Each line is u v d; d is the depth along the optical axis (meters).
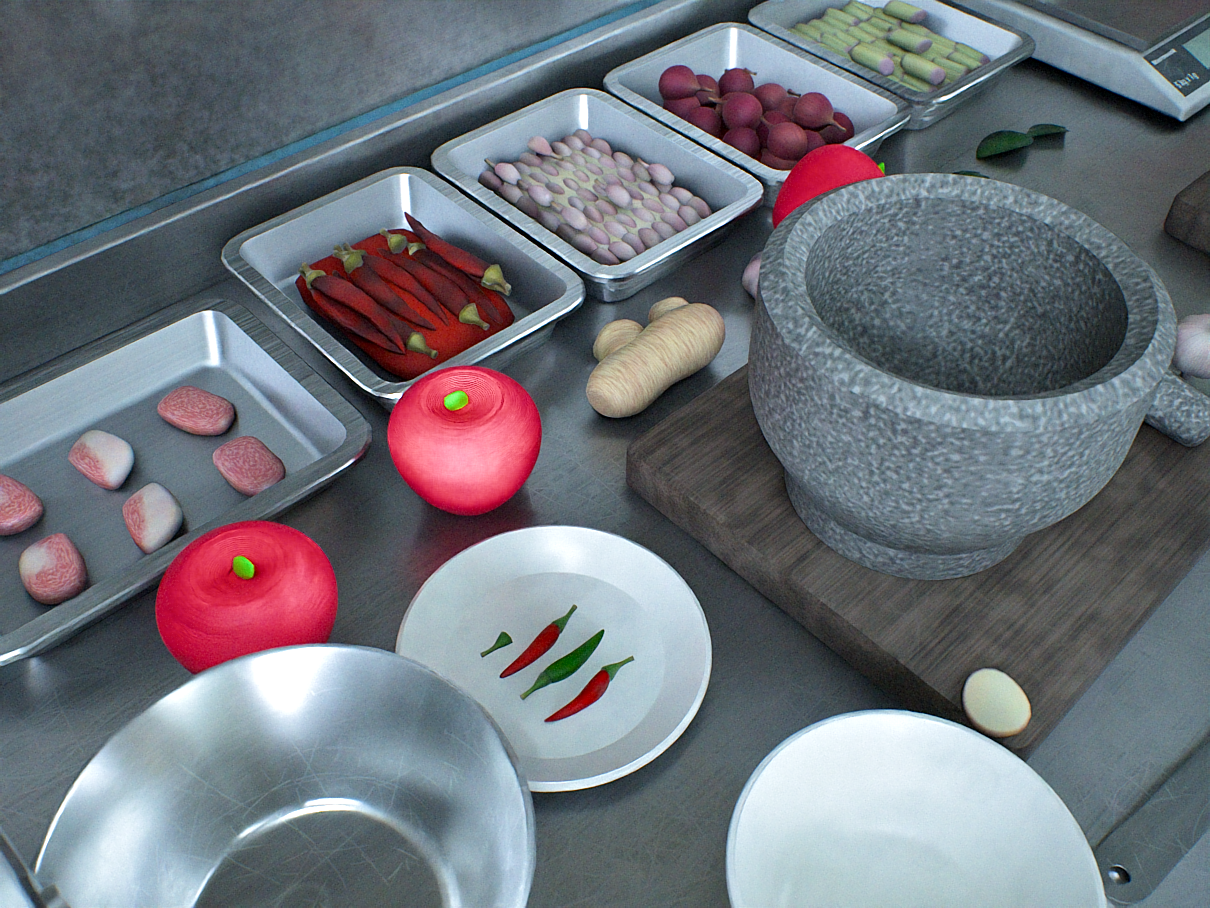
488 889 0.448
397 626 0.582
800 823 0.492
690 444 0.630
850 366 0.473
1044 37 0.965
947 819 0.495
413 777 0.495
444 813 0.488
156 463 0.651
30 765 0.526
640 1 0.929
